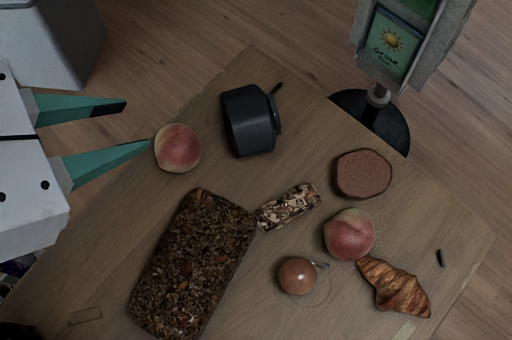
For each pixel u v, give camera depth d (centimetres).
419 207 76.4
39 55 158.6
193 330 63.0
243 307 70.1
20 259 114.5
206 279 65.7
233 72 85.0
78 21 165.2
